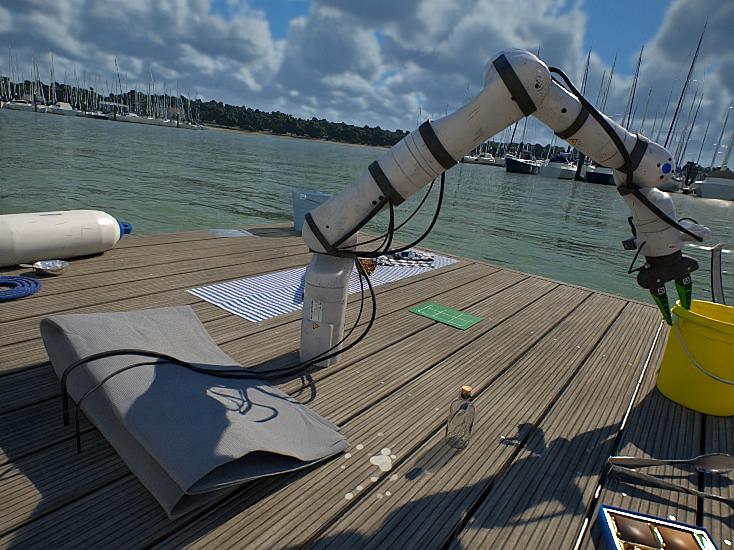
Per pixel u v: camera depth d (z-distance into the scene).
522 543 0.566
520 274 1.949
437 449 0.728
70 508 0.541
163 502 0.541
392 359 1.022
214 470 0.546
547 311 1.493
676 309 0.988
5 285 1.189
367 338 1.118
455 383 0.948
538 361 1.101
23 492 0.556
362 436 0.740
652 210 0.840
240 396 0.775
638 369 1.121
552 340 1.245
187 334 0.923
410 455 0.727
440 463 0.696
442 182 0.876
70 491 0.565
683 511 0.655
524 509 0.622
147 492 0.578
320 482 0.629
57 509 0.545
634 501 0.663
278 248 1.911
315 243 0.876
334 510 0.584
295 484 0.620
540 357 1.125
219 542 0.520
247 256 1.732
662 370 1.012
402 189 0.811
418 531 0.566
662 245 0.873
